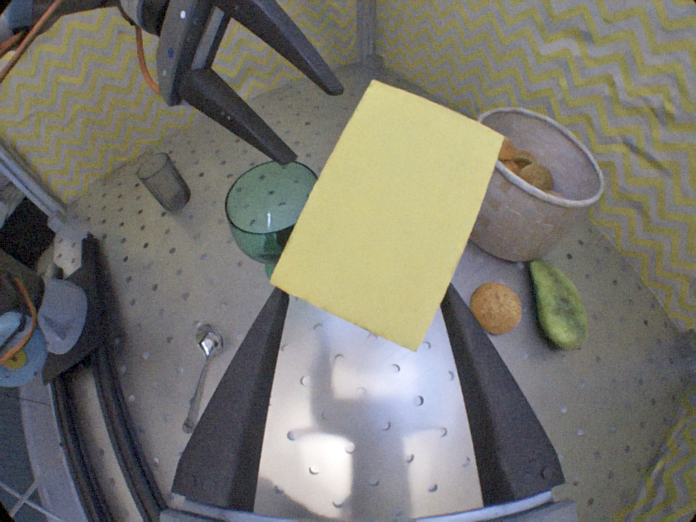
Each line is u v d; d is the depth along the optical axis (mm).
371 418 305
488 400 94
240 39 514
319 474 273
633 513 170
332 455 284
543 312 322
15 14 63
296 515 246
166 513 55
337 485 266
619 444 246
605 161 354
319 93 646
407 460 288
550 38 313
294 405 314
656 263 331
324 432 298
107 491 232
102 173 531
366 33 637
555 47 317
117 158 536
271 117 600
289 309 376
